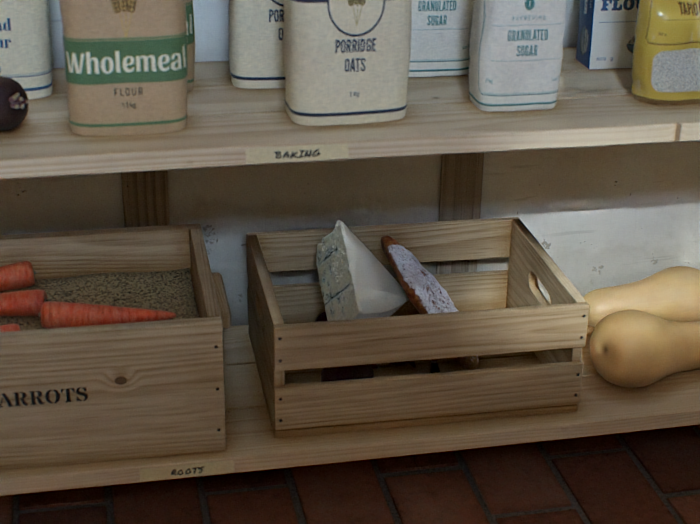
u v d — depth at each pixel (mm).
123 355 1413
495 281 1795
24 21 1422
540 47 1419
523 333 1518
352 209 1755
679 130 1422
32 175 1291
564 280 1580
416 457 1705
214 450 1486
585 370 1680
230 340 1742
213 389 1453
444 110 1447
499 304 1811
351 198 1748
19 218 1662
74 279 1637
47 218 1670
